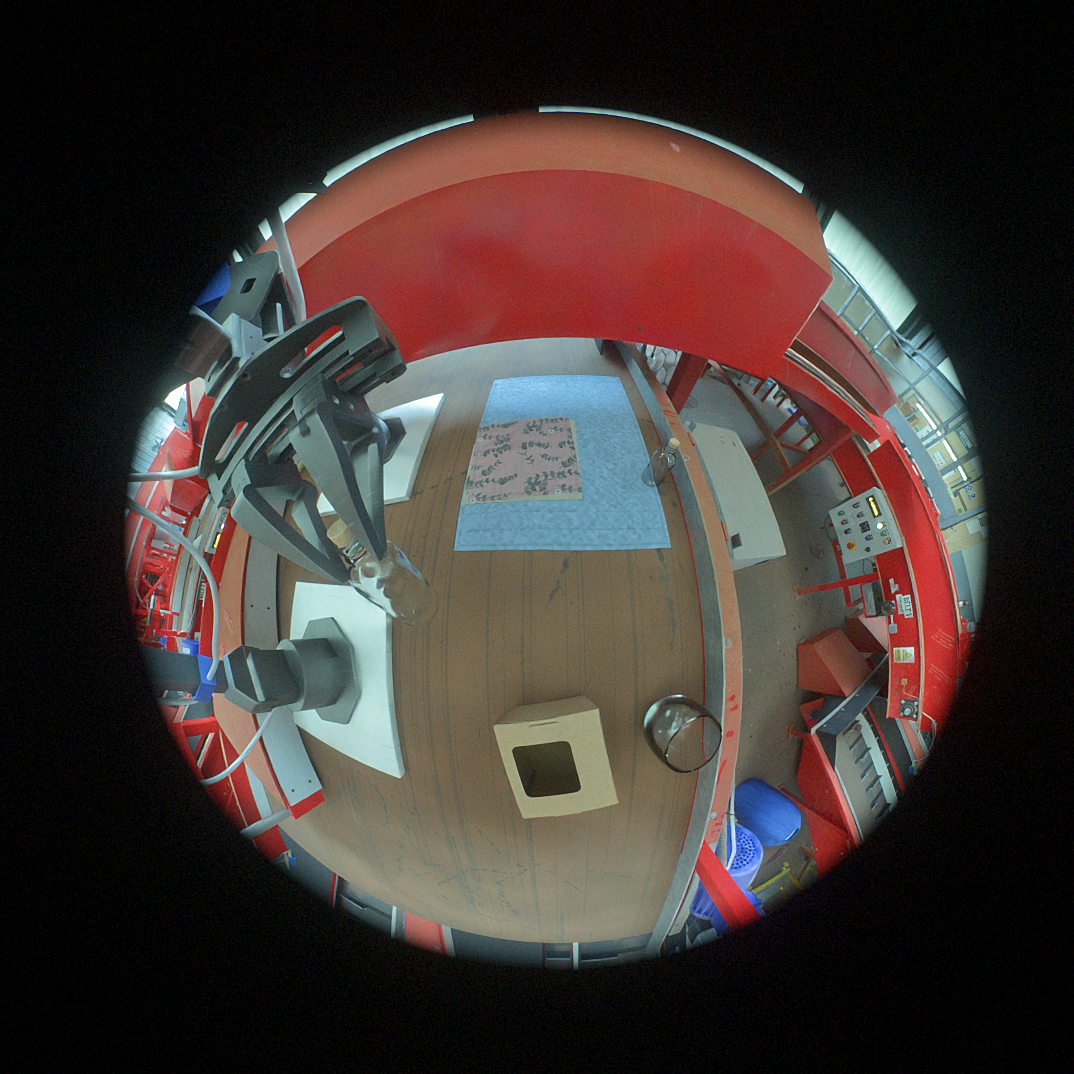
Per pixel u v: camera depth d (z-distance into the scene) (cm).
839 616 93.4
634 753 20.7
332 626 24.3
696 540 29.3
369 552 8.3
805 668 78.5
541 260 16.4
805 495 137.6
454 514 34.0
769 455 153.7
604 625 27.7
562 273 18.5
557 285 20.4
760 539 31.5
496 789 18.6
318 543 7.9
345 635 24.6
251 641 16.2
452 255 13.6
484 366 52.0
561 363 50.9
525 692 24.7
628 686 24.6
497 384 46.8
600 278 19.0
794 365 33.1
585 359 52.0
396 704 22.9
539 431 39.2
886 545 34.2
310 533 7.7
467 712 23.4
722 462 37.8
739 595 109.5
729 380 125.0
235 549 20.8
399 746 19.9
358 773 16.5
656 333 27.1
